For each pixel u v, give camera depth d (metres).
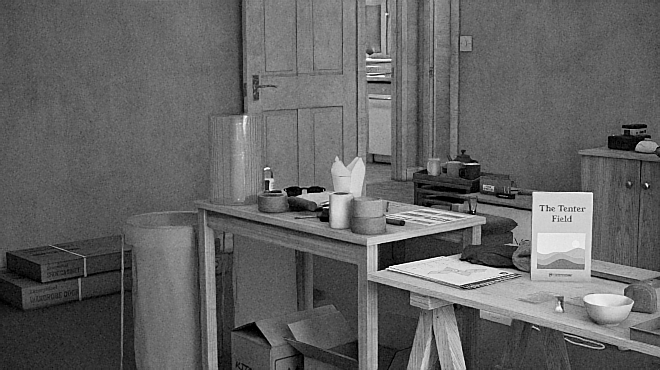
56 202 5.219
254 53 5.774
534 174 5.327
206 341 3.456
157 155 5.584
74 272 4.819
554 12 5.121
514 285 2.516
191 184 5.752
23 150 5.071
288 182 6.054
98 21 5.265
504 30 5.388
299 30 5.987
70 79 5.197
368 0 11.125
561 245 2.540
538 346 4.076
